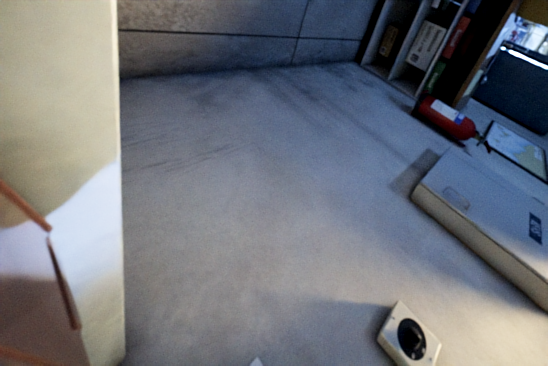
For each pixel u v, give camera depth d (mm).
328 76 1715
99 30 181
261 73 1406
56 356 133
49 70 172
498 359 608
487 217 895
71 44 174
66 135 198
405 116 1612
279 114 1137
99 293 301
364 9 1942
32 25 157
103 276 293
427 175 980
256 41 1343
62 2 161
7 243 145
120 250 293
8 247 144
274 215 715
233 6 1152
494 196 1024
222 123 956
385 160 1131
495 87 2439
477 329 650
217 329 477
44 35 163
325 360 495
